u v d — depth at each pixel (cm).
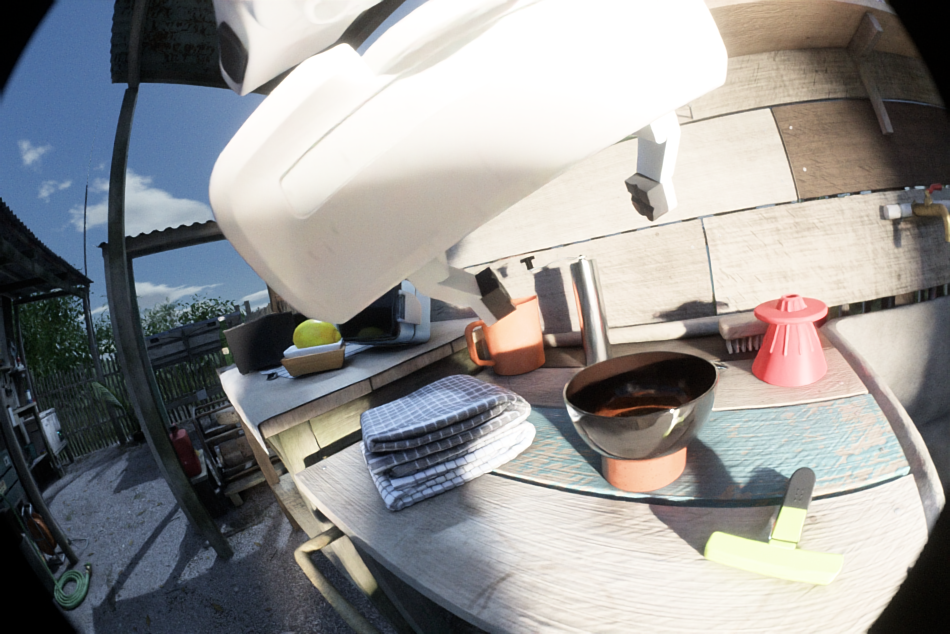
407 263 10.7
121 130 66.0
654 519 17.6
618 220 58.7
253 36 6.3
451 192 9.5
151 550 69.3
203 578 66.2
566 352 63.8
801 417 18.6
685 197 49.0
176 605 43.7
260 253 8.9
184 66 87.8
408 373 57.1
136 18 32.7
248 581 73.0
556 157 9.3
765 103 32.9
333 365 55.4
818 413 17.3
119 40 40.6
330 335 56.2
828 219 30.3
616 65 7.7
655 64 7.6
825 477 10.8
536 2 6.5
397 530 23.3
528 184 9.8
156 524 92.1
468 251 84.9
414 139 8.4
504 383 55.5
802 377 22.8
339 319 11.5
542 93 8.1
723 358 38.1
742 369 32.8
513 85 7.9
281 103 6.2
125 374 87.1
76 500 70.7
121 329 73.1
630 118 8.8
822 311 21.3
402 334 57.6
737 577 9.2
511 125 8.6
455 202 9.7
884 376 20.6
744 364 33.8
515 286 78.0
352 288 10.8
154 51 64.5
